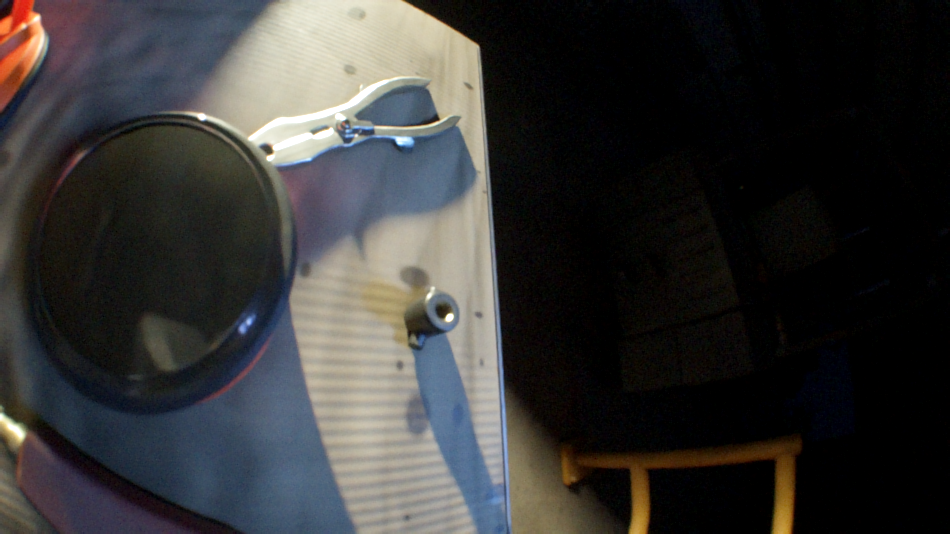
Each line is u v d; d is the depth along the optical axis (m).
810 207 1.156
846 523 2.760
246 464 0.088
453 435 0.151
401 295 0.158
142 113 0.084
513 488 1.171
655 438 2.101
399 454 0.130
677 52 4.229
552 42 3.733
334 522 0.100
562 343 1.666
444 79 0.242
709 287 1.205
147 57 0.085
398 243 0.166
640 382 1.376
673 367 1.277
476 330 0.182
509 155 1.910
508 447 1.227
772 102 4.468
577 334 1.782
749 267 1.155
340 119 0.155
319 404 0.116
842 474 6.199
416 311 0.145
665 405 2.369
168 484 0.064
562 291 1.811
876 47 1.639
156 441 0.067
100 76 0.063
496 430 0.168
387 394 0.137
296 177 0.138
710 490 2.837
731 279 1.135
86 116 0.060
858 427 6.341
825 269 1.873
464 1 2.437
